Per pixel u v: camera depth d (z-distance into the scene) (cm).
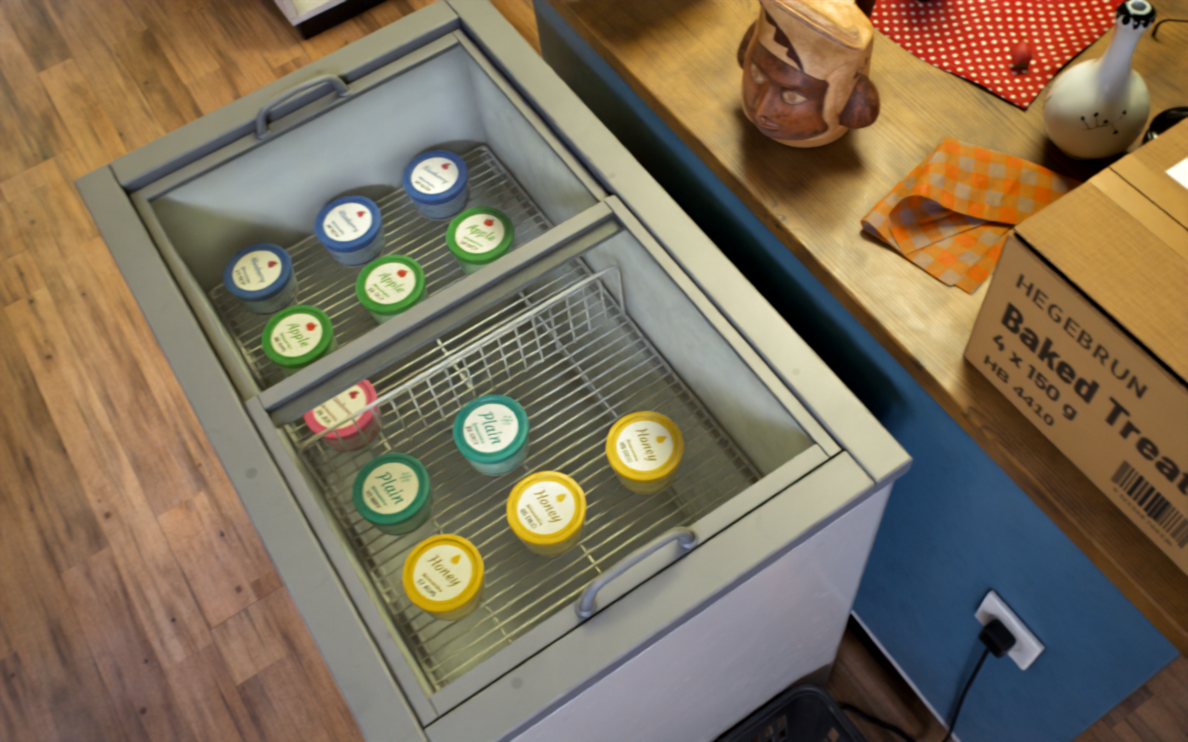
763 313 123.0
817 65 118.4
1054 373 101.1
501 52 147.6
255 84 270.8
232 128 144.5
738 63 130.3
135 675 195.9
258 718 190.2
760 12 122.7
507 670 105.0
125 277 133.0
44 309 240.0
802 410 116.8
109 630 200.7
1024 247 95.4
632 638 105.2
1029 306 99.0
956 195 121.3
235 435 120.3
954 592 141.5
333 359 124.9
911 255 120.3
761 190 126.9
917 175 124.9
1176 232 93.8
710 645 120.2
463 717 102.6
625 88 148.1
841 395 116.9
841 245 122.0
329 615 108.8
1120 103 116.6
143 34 283.6
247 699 192.1
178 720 191.1
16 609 204.2
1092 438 101.3
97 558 208.3
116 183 141.0
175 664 196.4
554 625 106.9
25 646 200.4
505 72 147.3
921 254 120.3
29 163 263.1
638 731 130.1
